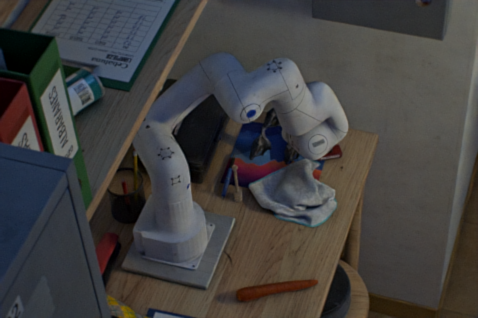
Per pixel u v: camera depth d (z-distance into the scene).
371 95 2.525
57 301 1.176
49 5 1.927
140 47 1.841
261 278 2.303
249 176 2.493
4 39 1.422
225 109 2.132
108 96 1.773
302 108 2.182
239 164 2.519
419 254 2.894
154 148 2.166
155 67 1.813
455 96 2.443
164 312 2.254
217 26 2.523
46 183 1.116
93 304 1.284
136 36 1.860
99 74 1.802
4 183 1.119
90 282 1.259
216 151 2.553
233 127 2.602
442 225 2.779
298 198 2.390
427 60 2.393
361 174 2.483
